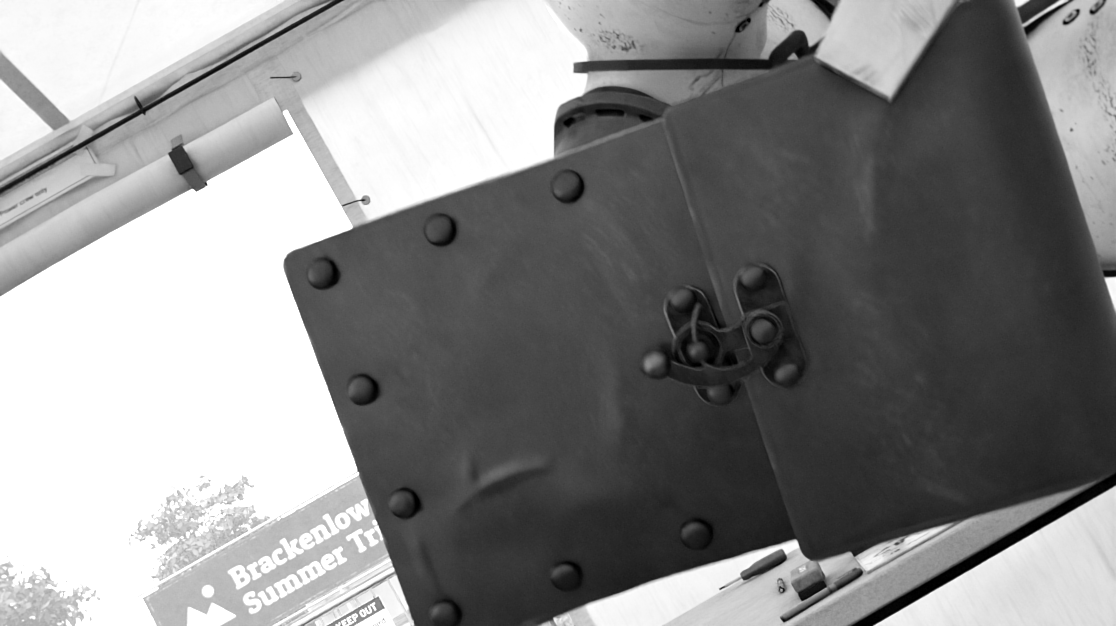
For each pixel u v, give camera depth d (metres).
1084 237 0.344
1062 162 0.344
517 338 0.368
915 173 0.339
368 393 0.379
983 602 3.002
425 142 3.105
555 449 0.370
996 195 0.336
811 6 0.739
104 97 3.159
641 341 0.361
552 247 0.364
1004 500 0.349
